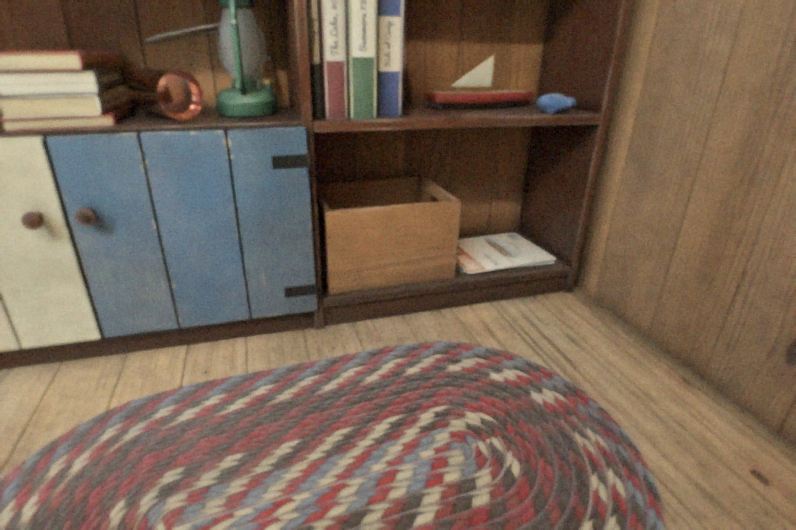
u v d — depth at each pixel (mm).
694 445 759
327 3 812
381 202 1246
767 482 690
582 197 1137
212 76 1030
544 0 1172
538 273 1183
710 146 849
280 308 990
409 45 1125
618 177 1082
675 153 924
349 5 813
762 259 778
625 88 1031
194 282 911
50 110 764
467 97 1061
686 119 891
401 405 830
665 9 907
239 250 910
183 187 831
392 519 625
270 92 933
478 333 1061
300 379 891
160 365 934
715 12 809
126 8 932
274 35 1032
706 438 773
